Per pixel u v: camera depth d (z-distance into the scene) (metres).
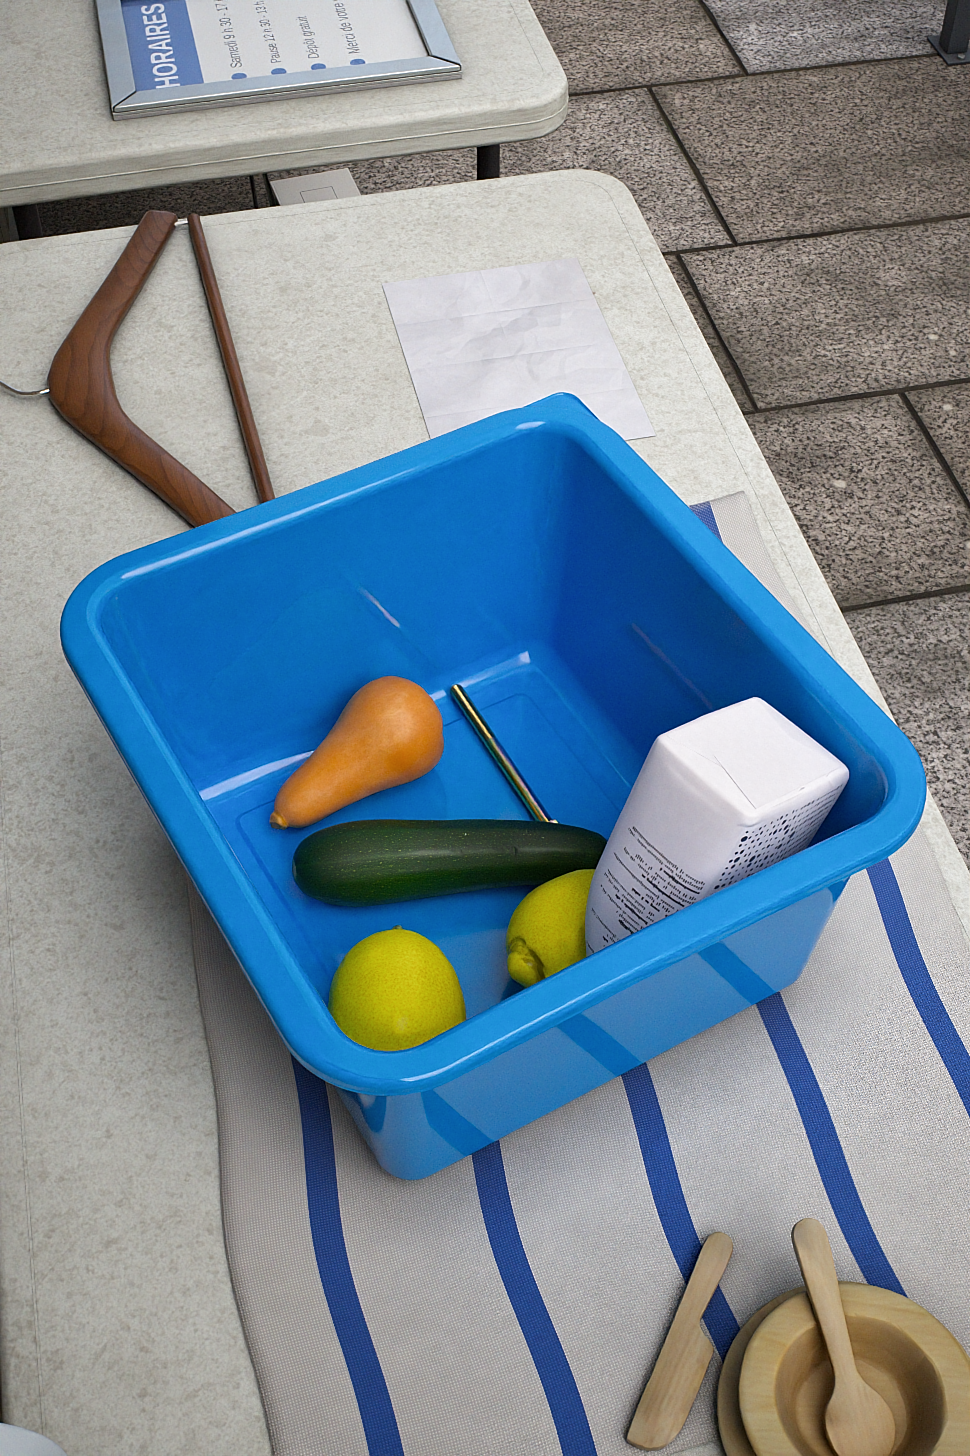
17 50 1.711
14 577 1.230
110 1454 0.839
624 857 0.885
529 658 1.170
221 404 1.353
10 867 1.067
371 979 0.929
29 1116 0.957
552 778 1.105
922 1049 0.982
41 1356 0.870
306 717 1.107
